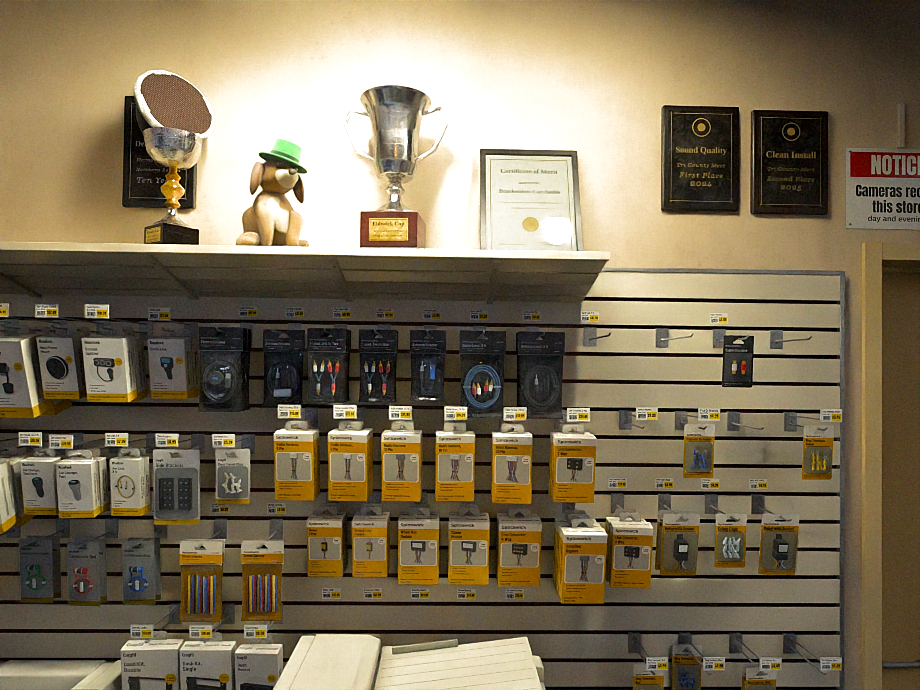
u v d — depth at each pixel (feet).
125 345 4.732
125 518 5.385
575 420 4.686
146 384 5.084
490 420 5.432
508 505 5.295
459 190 5.525
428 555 5.093
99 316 4.616
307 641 4.660
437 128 5.531
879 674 5.495
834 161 5.611
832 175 5.608
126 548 4.959
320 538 5.058
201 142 4.953
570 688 5.449
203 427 5.372
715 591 5.451
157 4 5.492
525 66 5.560
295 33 5.516
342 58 5.522
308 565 5.089
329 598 5.369
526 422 5.439
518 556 5.079
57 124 5.452
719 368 5.488
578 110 5.564
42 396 4.878
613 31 5.584
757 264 5.576
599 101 5.570
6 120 5.442
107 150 5.458
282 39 5.512
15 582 5.310
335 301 5.419
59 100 5.456
